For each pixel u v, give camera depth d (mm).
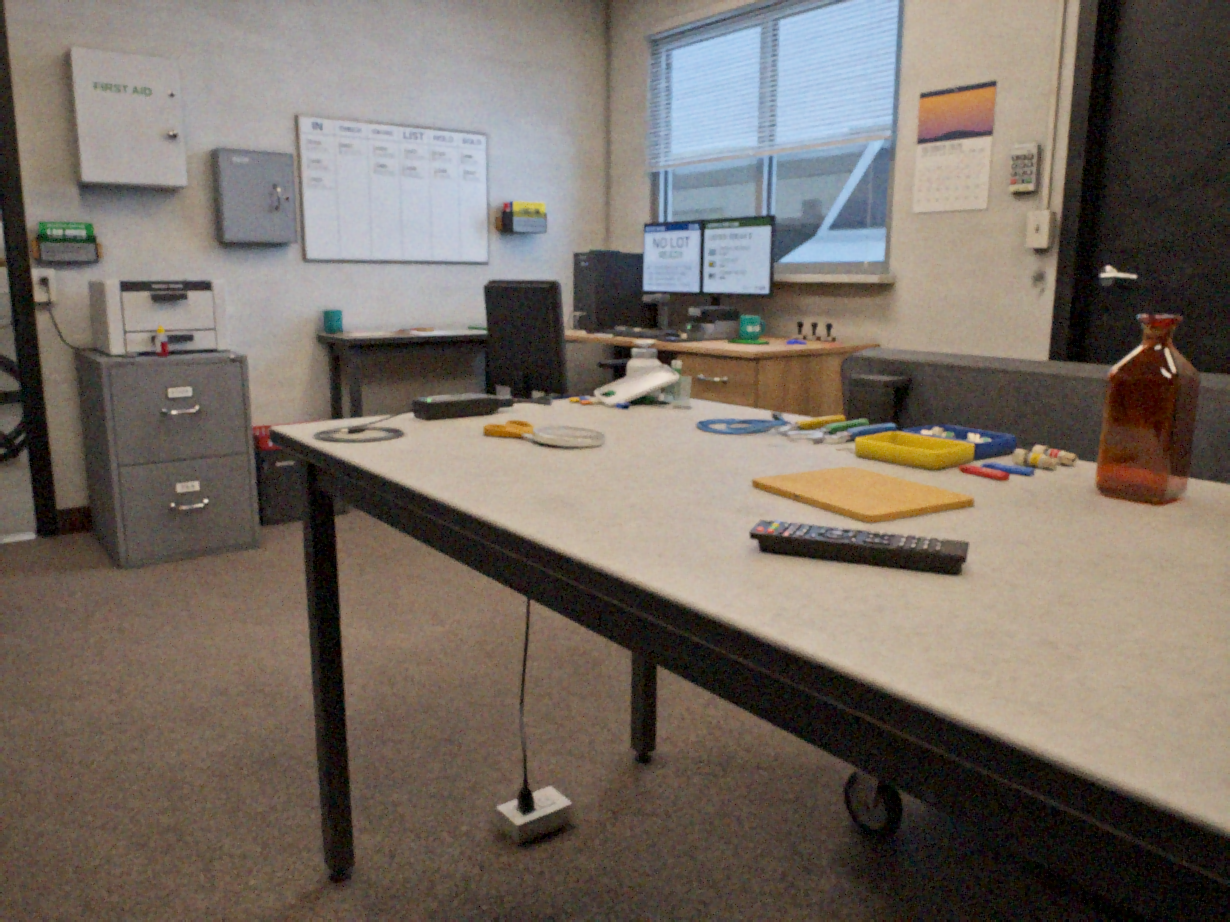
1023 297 3086
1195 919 435
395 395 4292
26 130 3273
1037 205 3012
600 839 1641
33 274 3321
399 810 1726
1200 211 2702
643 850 1610
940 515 890
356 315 4119
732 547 781
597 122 4725
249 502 3351
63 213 3383
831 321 3747
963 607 640
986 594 667
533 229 4450
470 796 1775
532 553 812
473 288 4448
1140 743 451
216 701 2162
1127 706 491
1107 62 2847
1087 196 2918
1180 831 397
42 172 3323
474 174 4337
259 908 1451
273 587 2961
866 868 1561
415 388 4347
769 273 3683
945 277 3311
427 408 1448
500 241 4496
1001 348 3170
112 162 3324
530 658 2424
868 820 1647
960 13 3149
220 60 3621
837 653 560
